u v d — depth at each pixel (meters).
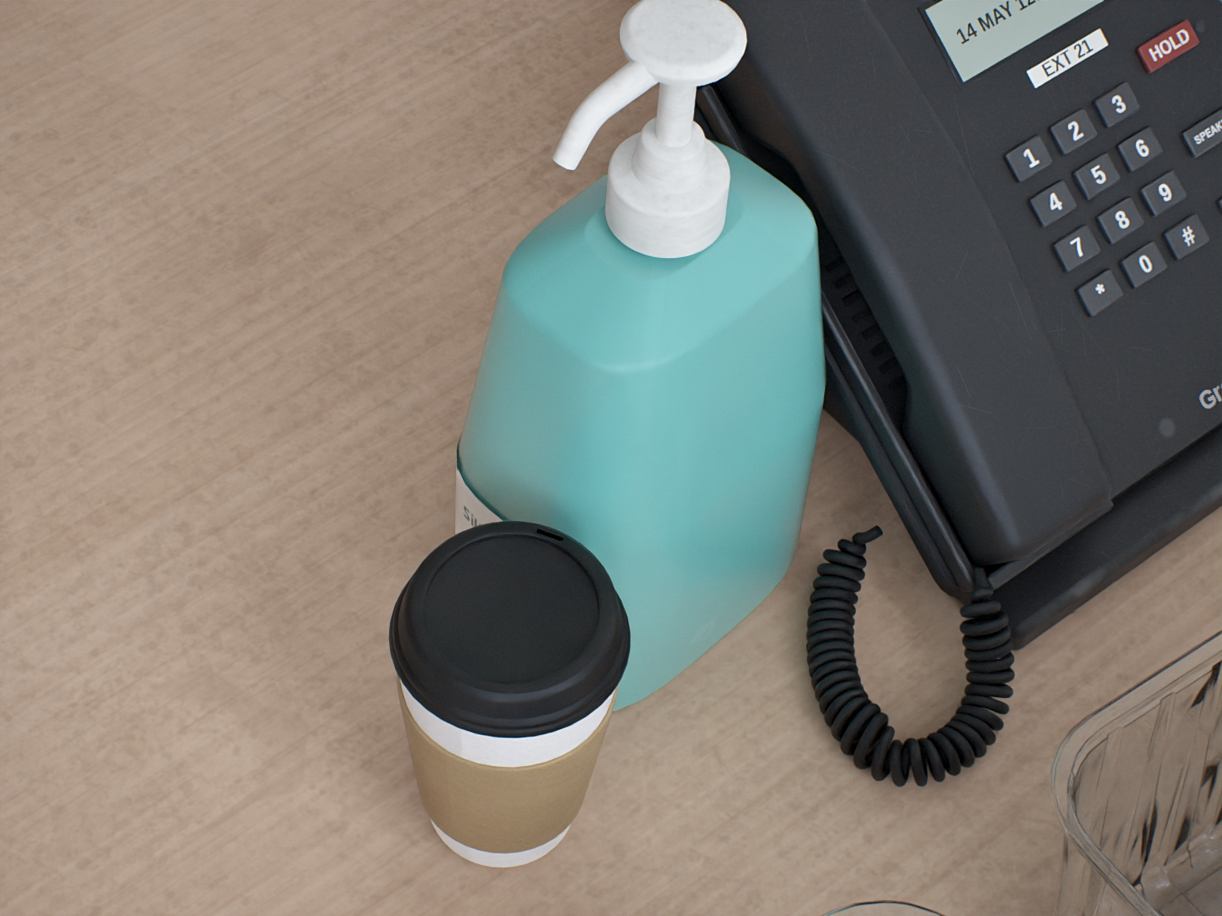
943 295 0.865
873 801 0.880
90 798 0.866
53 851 0.854
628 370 0.776
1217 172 0.961
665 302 0.780
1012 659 0.888
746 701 0.900
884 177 0.862
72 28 1.066
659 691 0.900
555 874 0.859
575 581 0.794
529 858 0.854
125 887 0.848
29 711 0.883
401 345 0.981
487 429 0.825
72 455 0.945
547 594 0.791
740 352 0.802
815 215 0.894
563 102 1.056
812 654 0.899
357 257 1.004
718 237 0.791
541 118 1.050
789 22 0.862
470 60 1.066
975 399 0.870
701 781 0.881
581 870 0.860
